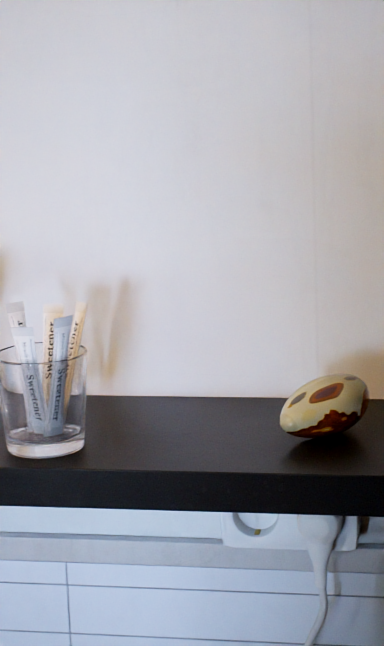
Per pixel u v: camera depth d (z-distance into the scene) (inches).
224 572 49.48
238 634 49.80
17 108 48.16
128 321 48.80
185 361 48.68
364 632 48.92
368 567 48.30
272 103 46.51
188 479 40.63
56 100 47.85
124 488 41.05
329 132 46.34
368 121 46.04
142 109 47.36
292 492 40.12
